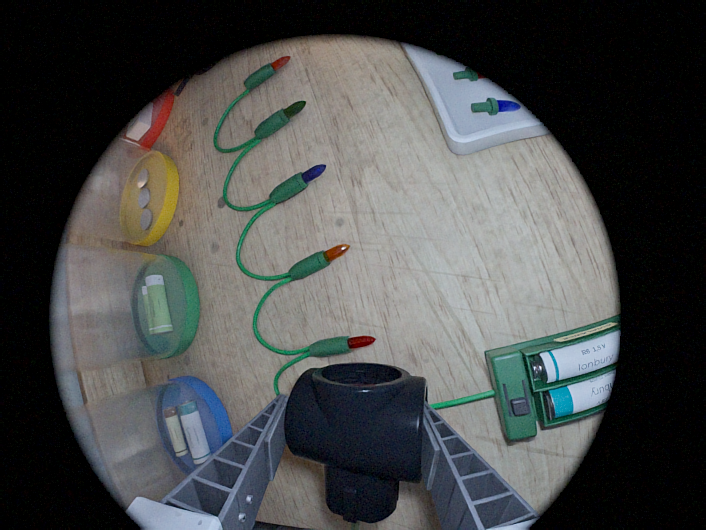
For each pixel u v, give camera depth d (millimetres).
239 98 169
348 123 139
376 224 136
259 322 172
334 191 145
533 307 109
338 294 148
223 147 179
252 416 180
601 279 95
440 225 123
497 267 114
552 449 106
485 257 116
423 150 124
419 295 130
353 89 136
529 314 110
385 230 135
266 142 163
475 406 121
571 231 99
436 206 124
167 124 211
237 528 63
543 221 104
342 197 143
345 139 141
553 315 105
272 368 170
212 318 191
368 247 139
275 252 164
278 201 154
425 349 130
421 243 128
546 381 96
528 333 110
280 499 175
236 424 187
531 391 108
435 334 127
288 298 162
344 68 137
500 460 117
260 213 164
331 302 150
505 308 114
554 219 102
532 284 108
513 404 96
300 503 168
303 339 159
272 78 159
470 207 117
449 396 126
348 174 141
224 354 187
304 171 152
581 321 100
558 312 104
